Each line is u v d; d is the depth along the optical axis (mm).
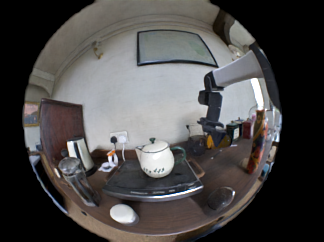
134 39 529
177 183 175
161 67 508
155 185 184
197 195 126
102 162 428
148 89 515
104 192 151
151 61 490
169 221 59
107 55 548
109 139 536
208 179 173
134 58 525
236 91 449
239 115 448
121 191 159
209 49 447
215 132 218
